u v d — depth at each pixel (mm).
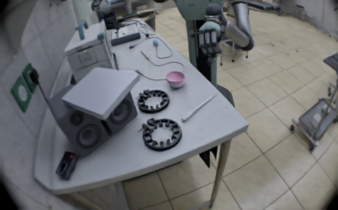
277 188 1008
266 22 3970
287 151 1234
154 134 471
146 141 439
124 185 1237
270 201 944
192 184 1196
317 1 3456
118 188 1084
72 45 532
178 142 440
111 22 1364
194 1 933
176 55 812
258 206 943
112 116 456
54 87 620
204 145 426
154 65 764
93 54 556
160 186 1212
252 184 1097
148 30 1183
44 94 536
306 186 921
